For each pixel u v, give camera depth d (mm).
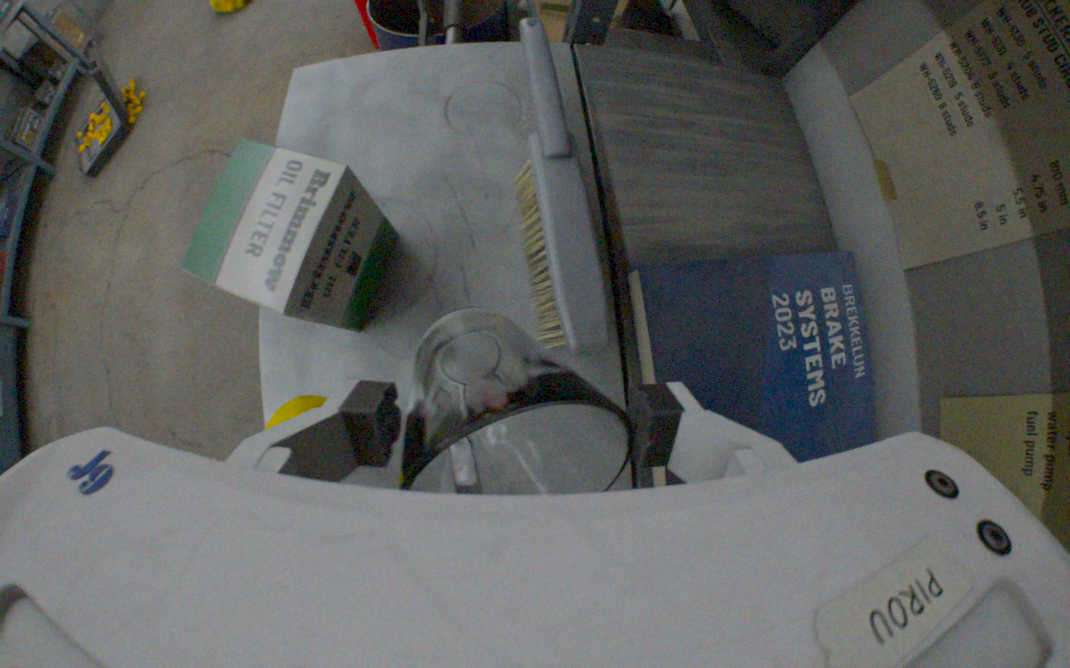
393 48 786
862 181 296
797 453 269
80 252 963
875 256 295
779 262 292
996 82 116
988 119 136
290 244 159
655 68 345
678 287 275
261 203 159
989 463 153
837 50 276
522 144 309
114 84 922
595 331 231
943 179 197
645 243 310
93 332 939
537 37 244
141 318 1003
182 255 1070
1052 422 98
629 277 296
